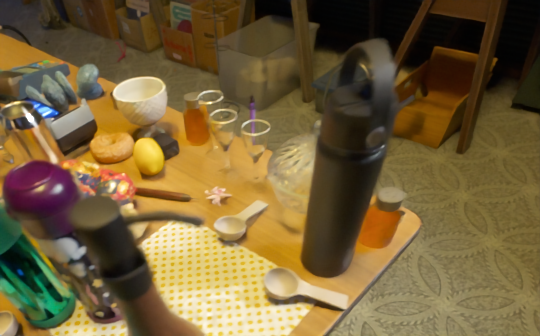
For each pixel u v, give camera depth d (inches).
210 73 100.16
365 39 101.37
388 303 52.20
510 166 67.54
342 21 105.67
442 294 52.38
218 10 97.04
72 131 25.21
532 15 79.35
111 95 30.09
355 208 14.56
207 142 26.53
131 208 20.66
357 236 16.44
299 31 76.97
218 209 22.11
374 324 50.38
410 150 72.89
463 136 68.55
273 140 78.71
